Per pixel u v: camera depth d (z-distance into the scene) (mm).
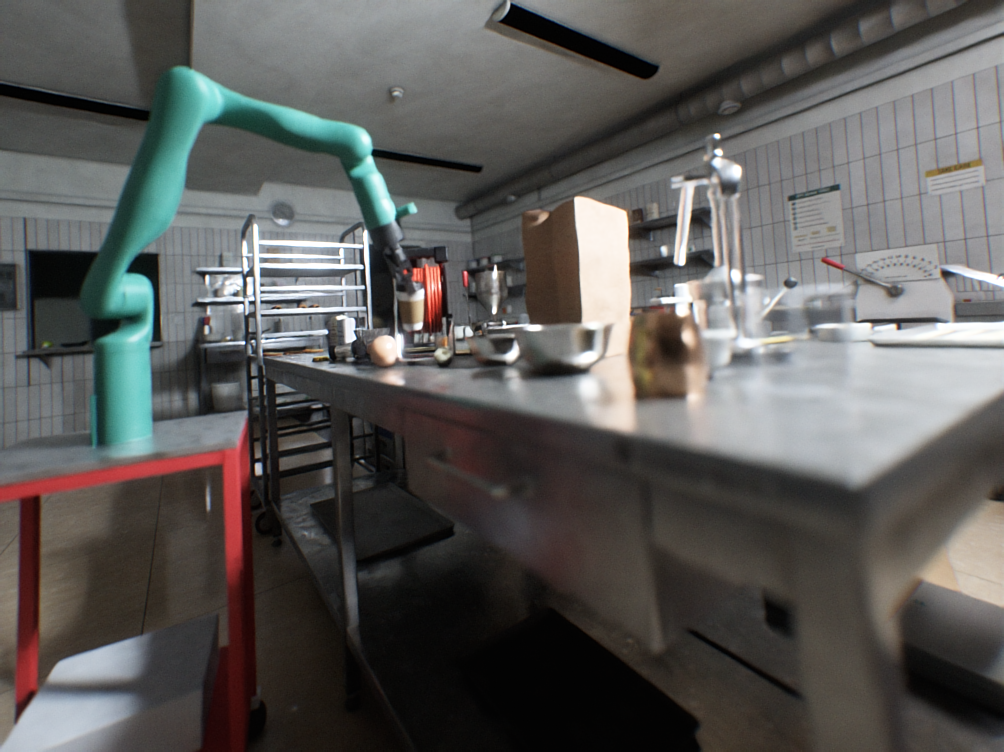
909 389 501
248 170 4497
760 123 3488
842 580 279
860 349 899
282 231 5428
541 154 5095
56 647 1502
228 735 861
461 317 6759
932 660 923
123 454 783
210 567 1913
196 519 2427
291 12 2322
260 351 2200
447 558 1467
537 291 1078
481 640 1082
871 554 281
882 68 2945
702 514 350
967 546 1769
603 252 1059
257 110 877
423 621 1164
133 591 1781
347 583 1166
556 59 3221
